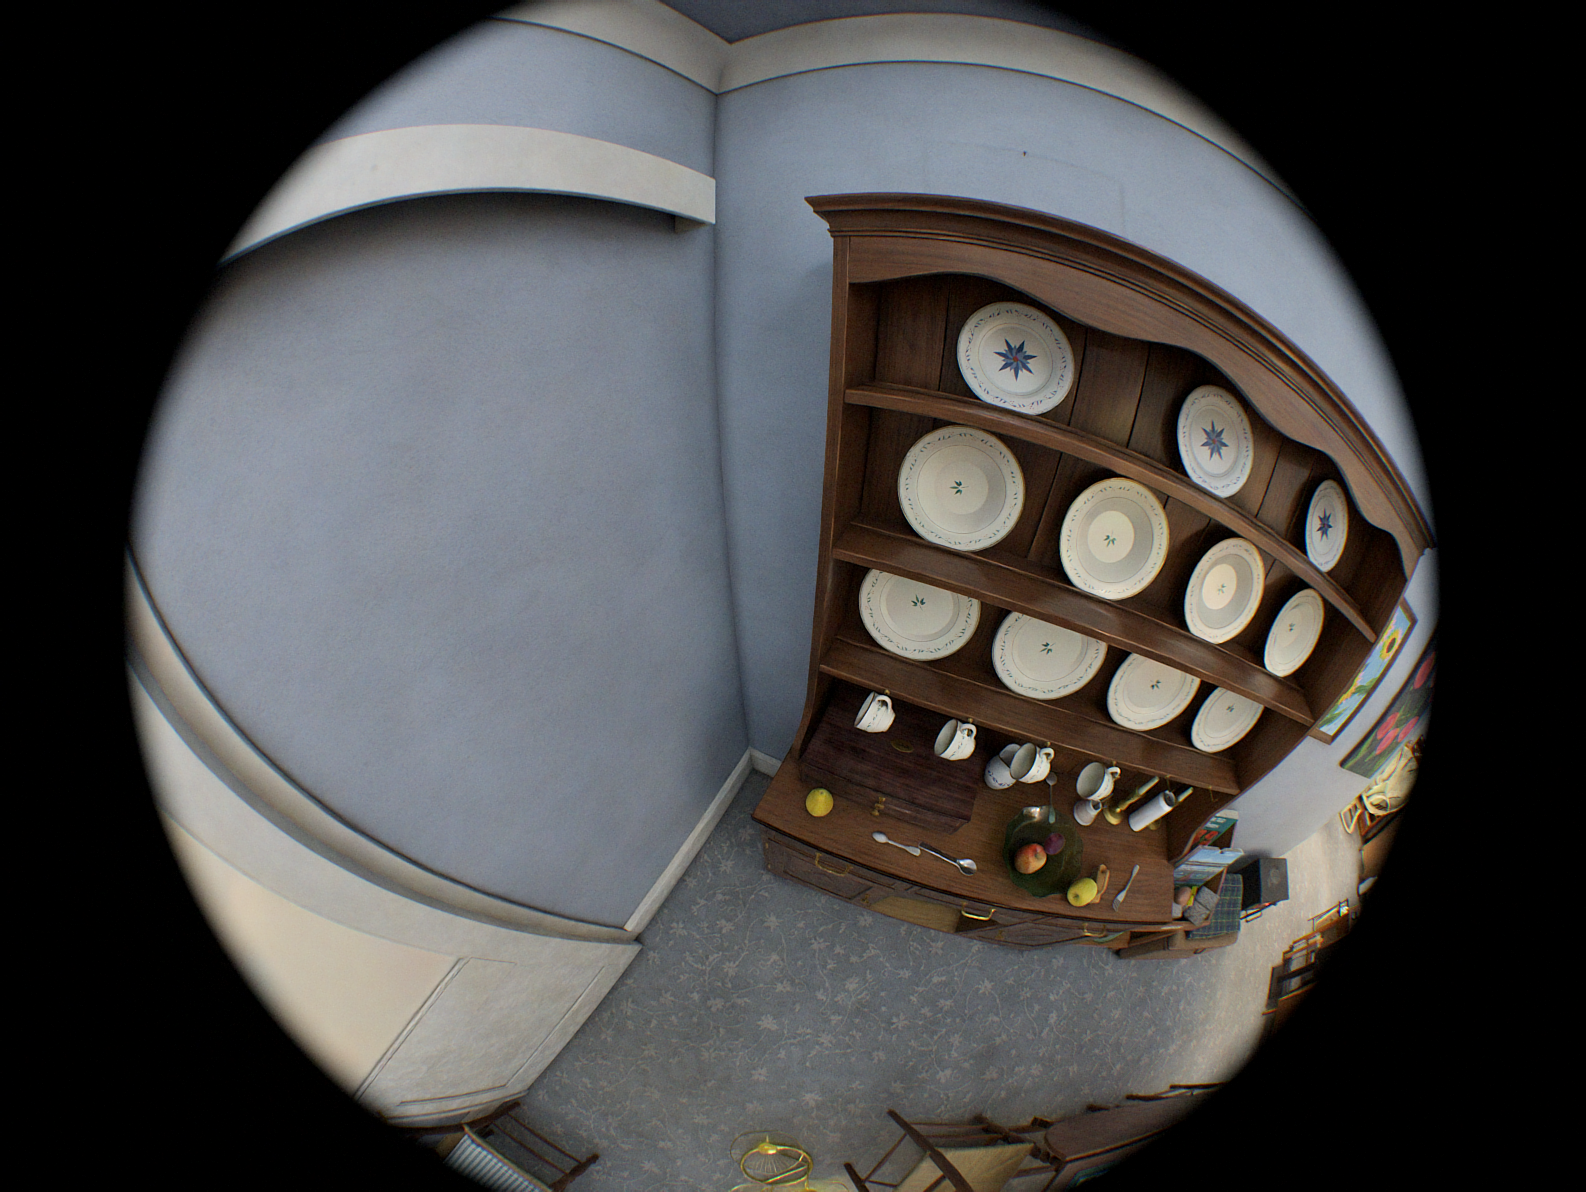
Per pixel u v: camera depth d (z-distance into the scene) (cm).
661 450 66.8
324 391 13.4
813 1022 81.8
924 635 79.0
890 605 80.0
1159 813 56.3
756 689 136.7
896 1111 40.9
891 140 27.4
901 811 78.3
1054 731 63.2
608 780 79.0
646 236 40.2
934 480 60.6
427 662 35.1
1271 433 19.6
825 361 61.5
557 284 33.3
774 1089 55.4
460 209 14.8
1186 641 41.9
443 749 38.4
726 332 65.3
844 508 61.9
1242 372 14.3
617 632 71.2
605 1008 78.2
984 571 57.0
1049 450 48.6
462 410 30.8
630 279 43.0
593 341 43.6
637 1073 55.0
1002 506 54.8
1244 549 31.1
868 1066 62.6
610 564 64.5
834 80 19.1
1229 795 39.9
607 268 38.3
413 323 19.5
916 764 80.9
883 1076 57.5
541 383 39.4
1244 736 42.3
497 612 45.0
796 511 84.9
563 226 28.1
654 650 84.4
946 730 74.9
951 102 16.7
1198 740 50.1
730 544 100.5
